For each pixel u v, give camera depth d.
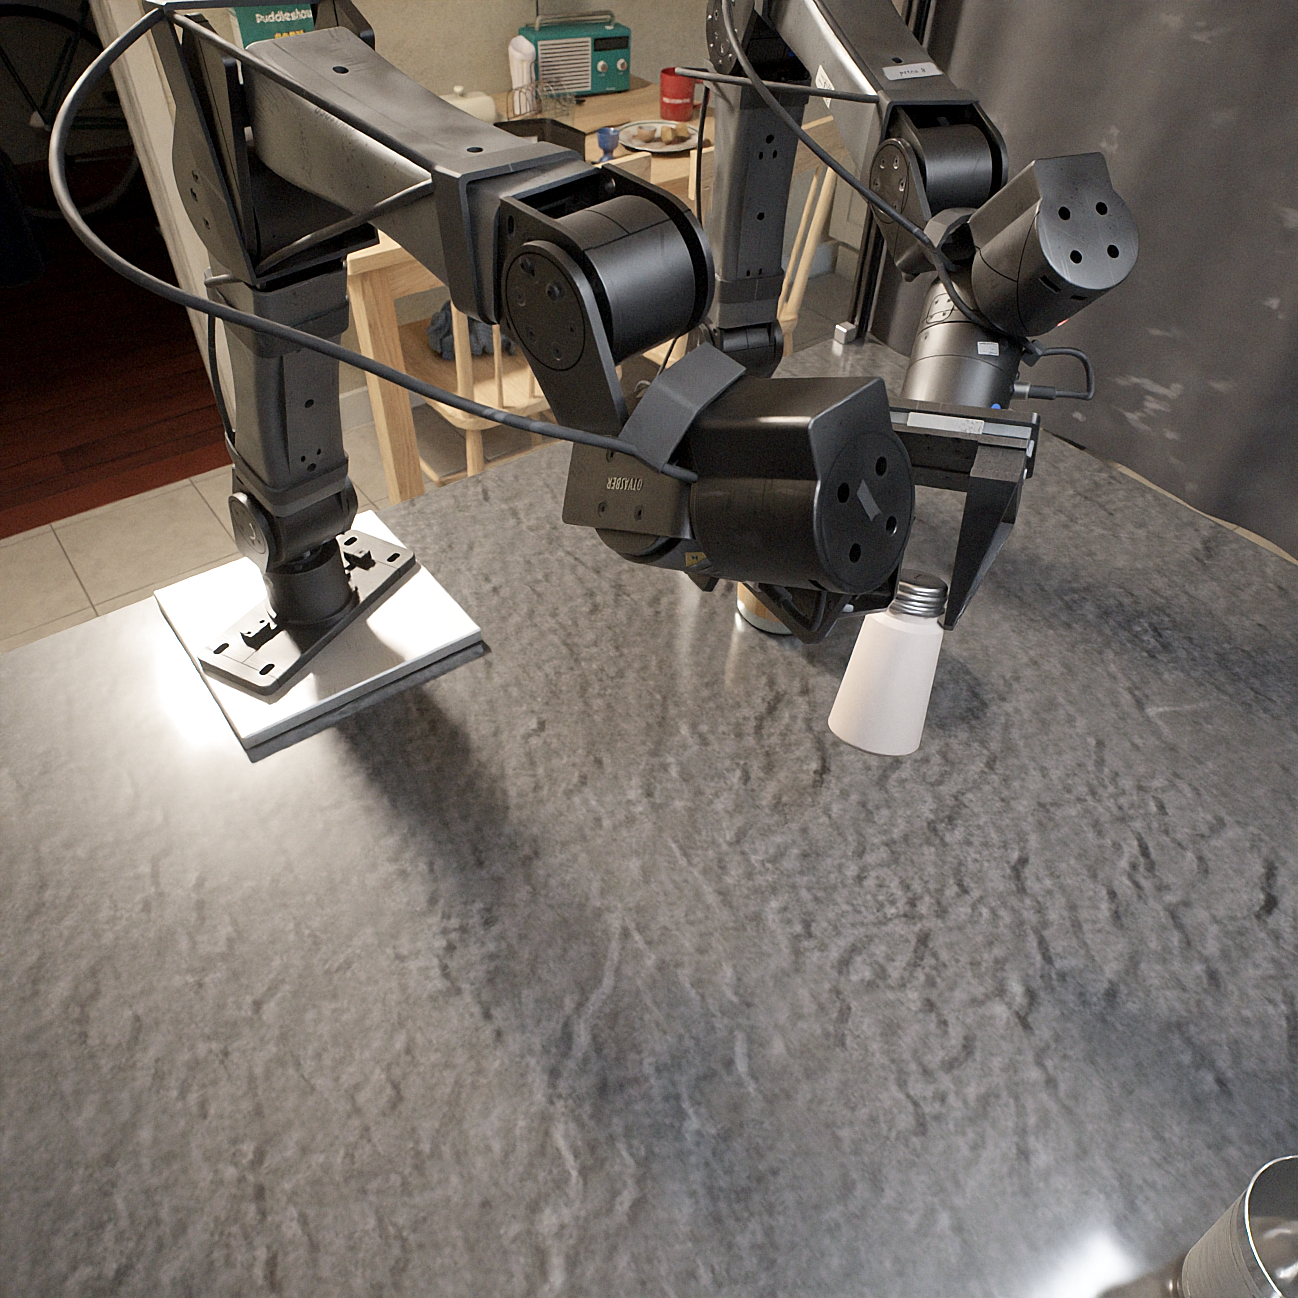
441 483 2.173
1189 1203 0.522
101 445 2.601
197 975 0.601
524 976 0.606
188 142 0.466
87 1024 0.578
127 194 3.624
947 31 0.980
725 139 0.774
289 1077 0.559
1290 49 0.763
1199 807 0.710
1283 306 0.838
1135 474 2.613
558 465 1.003
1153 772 0.733
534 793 0.706
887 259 1.158
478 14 2.278
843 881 0.659
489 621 0.834
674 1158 0.533
